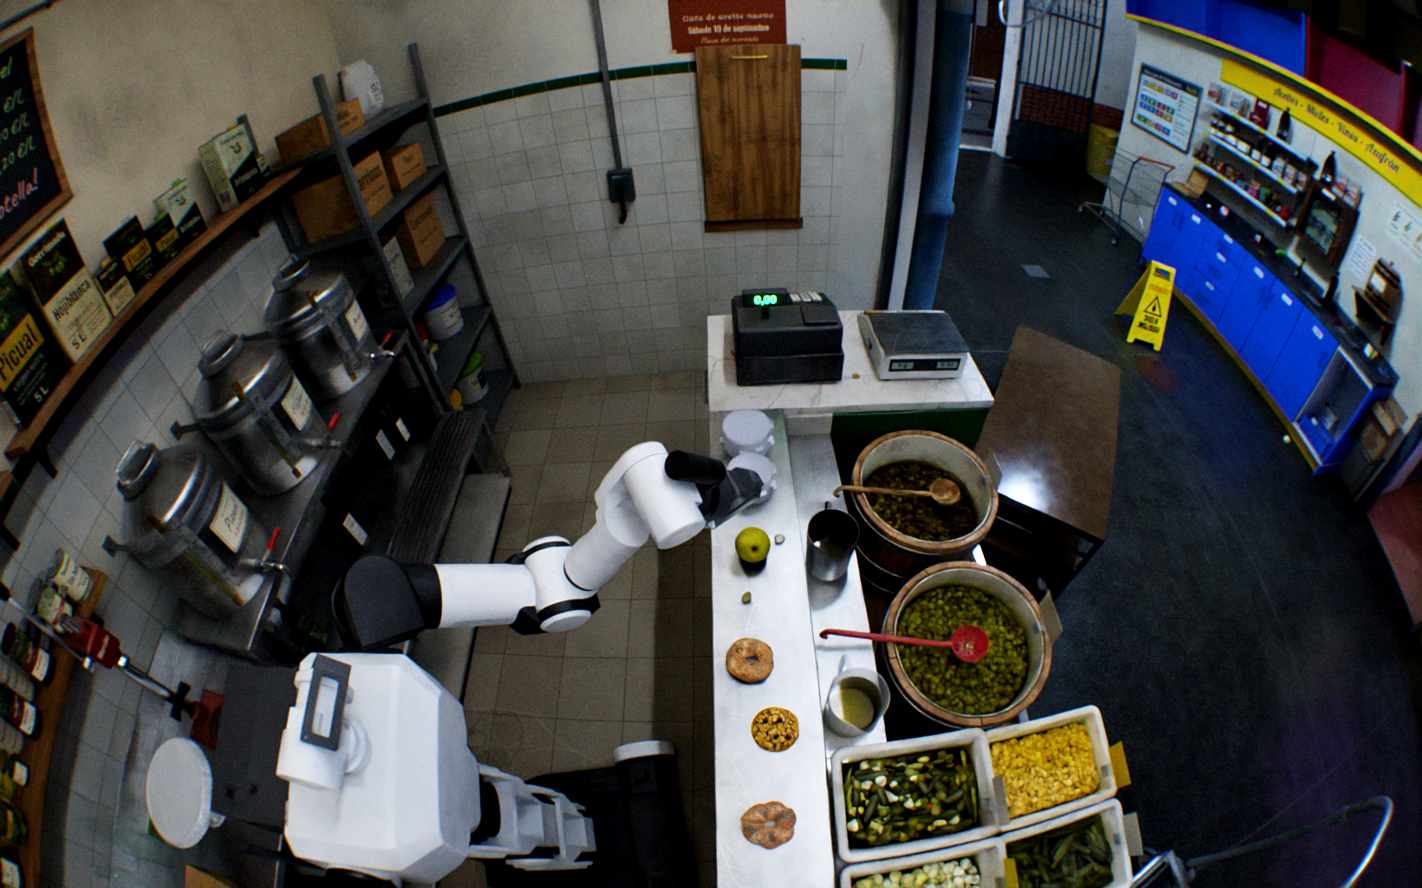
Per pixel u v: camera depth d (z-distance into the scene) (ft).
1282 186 7.029
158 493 2.576
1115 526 6.901
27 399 1.491
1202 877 3.162
